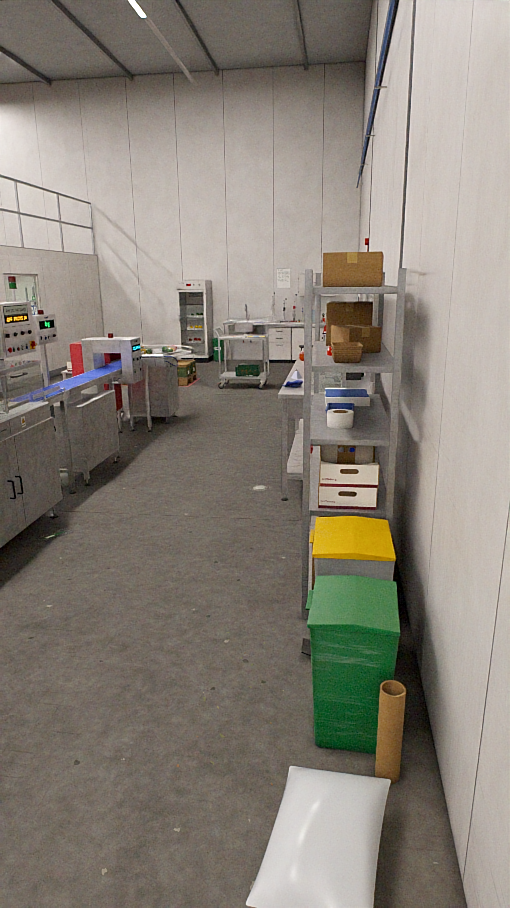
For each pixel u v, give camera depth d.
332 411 3.117
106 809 2.012
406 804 2.017
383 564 2.444
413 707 2.478
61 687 2.628
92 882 1.764
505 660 1.390
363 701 2.159
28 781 2.129
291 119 12.113
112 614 3.206
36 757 2.238
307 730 2.359
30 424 4.103
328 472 2.955
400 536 3.614
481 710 1.593
